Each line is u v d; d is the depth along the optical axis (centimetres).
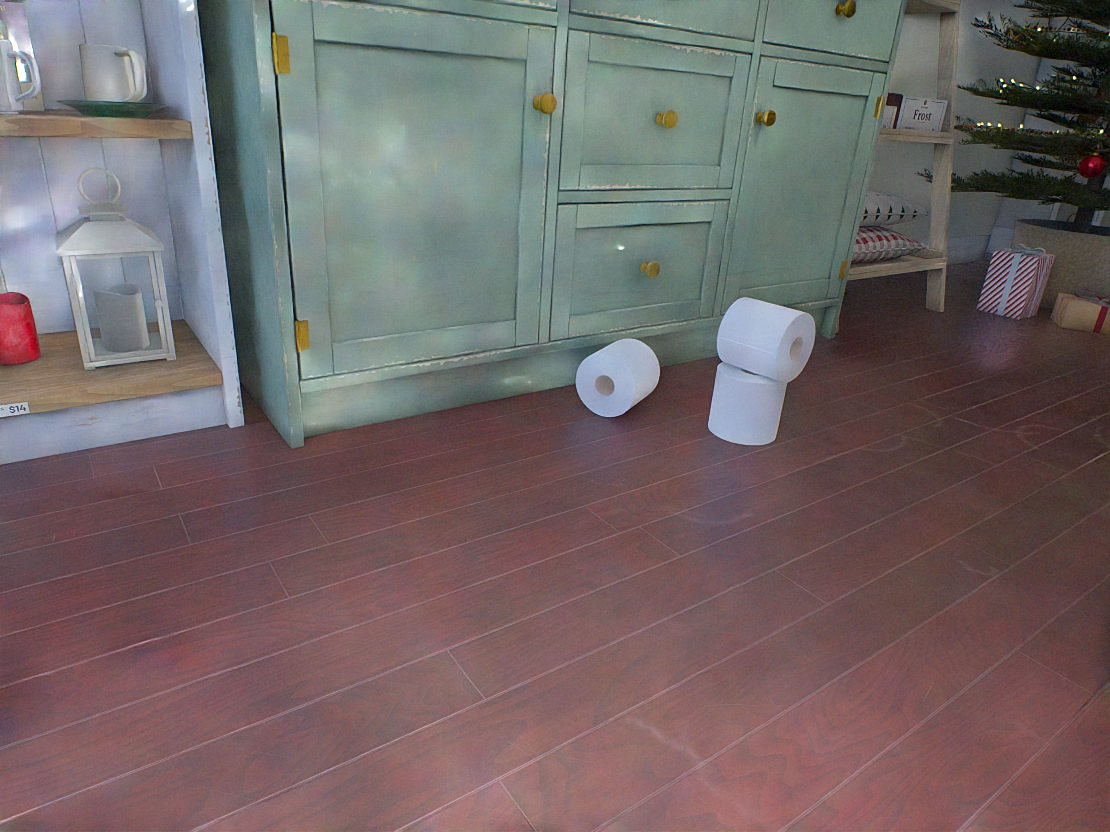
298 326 104.6
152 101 122.0
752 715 67.2
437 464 109.8
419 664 70.9
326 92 96.3
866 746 64.4
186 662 69.2
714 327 162.4
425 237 112.2
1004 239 306.1
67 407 102.5
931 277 220.4
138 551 85.0
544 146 117.5
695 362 161.6
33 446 103.3
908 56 237.2
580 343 137.4
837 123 157.7
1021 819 58.2
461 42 103.5
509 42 107.6
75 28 112.5
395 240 109.5
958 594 86.4
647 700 68.2
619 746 63.1
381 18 96.2
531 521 96.4
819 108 152.7
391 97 101.4
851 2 141.3
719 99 136.0
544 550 90.3
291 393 108.2
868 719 67.4
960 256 302.5
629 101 124.5
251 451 110.2
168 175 123.1
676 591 84.1
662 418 131.1
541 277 127.0
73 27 112.4
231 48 98.5
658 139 131.2
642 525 97.0
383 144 103.2
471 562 87.0
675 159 135.2
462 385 129.1
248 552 86.2
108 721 62.1
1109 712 69.6
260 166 96.7
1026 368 172.2
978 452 125.2
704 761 62.1
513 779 59.3
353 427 119.7
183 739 60.9
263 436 115.1
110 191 123.3
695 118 134.3
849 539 96.6
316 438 115.6
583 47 114.9
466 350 123.3
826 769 61.9
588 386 130.0
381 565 85.4
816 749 63.9
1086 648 78.4
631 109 125.4
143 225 128.0
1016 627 81.2
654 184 133.6
